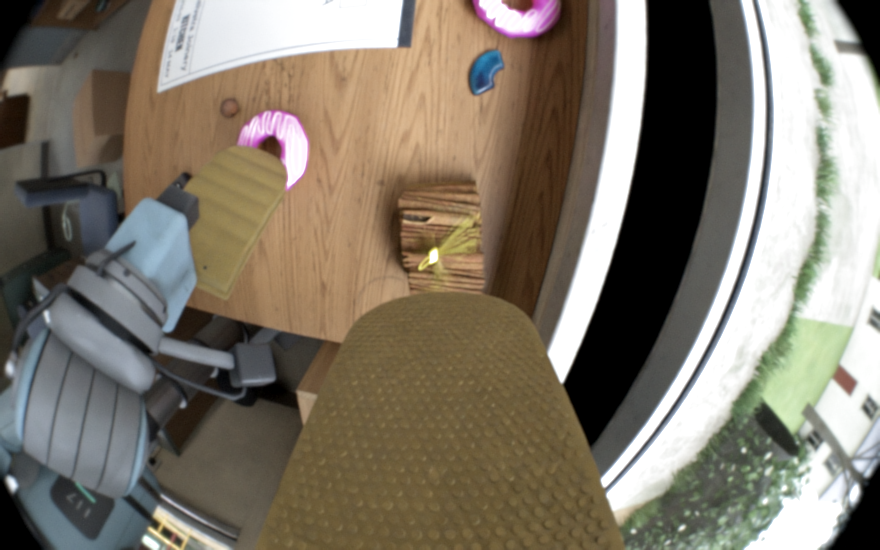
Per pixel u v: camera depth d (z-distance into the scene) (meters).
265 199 0.245
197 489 0.788
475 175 0.323
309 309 0.386
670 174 0.200
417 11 0.252
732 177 0.169
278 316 0.392
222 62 0.258
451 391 0.102
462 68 0.279
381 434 0.084
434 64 0.277
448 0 0.246
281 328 0.399
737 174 0.162
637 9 0.146
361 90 0.288
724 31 0.125
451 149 0.313
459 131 0.305
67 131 0.872
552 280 0.343
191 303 0.390
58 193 0.412
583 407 0.294
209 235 0.194
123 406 0.071
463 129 0.304
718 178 0.188
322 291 0.376
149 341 0.095
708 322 0.198
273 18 0.242
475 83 0.278
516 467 0.070
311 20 0.248
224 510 0.760
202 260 0.181
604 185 0.208
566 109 0.291
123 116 0.874
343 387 0.105
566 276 0.249
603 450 0.305
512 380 0.104
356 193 0.331
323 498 0.061
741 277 0.176
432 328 0.141
